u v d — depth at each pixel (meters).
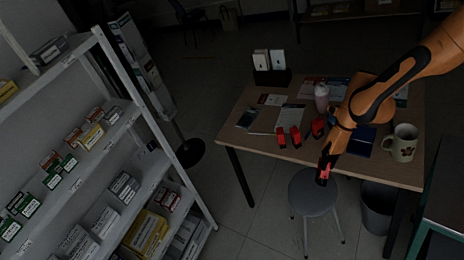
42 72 0.895
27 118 1.121
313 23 3.710
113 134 1.146
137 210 1.297
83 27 7.672
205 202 2.234
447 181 0.961
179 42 5.155
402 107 1.224
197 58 4.313
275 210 1.948
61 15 1.189
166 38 5.628
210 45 4.488
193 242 1.770
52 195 0.997
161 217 1.560
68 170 1.057
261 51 1.648
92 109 1.293
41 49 0.962
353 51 2.927
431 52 0.615
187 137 2.948
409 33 2.786
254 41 3.985
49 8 1.142
